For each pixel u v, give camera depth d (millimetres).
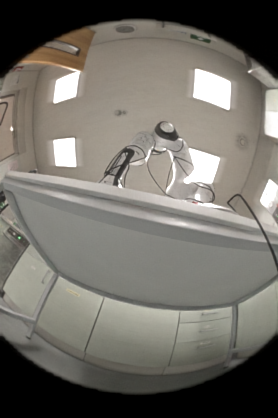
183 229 198
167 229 205
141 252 313
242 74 510
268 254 234
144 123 1605
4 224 1095
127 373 245
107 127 1728
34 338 241
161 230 209
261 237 187
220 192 1946
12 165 1629
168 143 579
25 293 580
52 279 657
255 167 1372
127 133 1744
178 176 575
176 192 574
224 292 435
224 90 904
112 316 666
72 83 1190
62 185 242
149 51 749
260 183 1257
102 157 2058
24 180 264
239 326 419
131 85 1244
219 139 1456
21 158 1838
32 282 700
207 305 616
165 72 1010
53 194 227
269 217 1004
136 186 2261
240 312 536
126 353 409
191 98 1205
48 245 468
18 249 891
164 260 316
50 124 1758
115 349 430
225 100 1011
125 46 686
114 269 413
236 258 266
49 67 802
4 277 563
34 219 369
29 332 233
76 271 564
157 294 513
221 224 212
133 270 386
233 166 1618
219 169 1729
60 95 1335
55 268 680
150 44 621
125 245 309
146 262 338
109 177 458
